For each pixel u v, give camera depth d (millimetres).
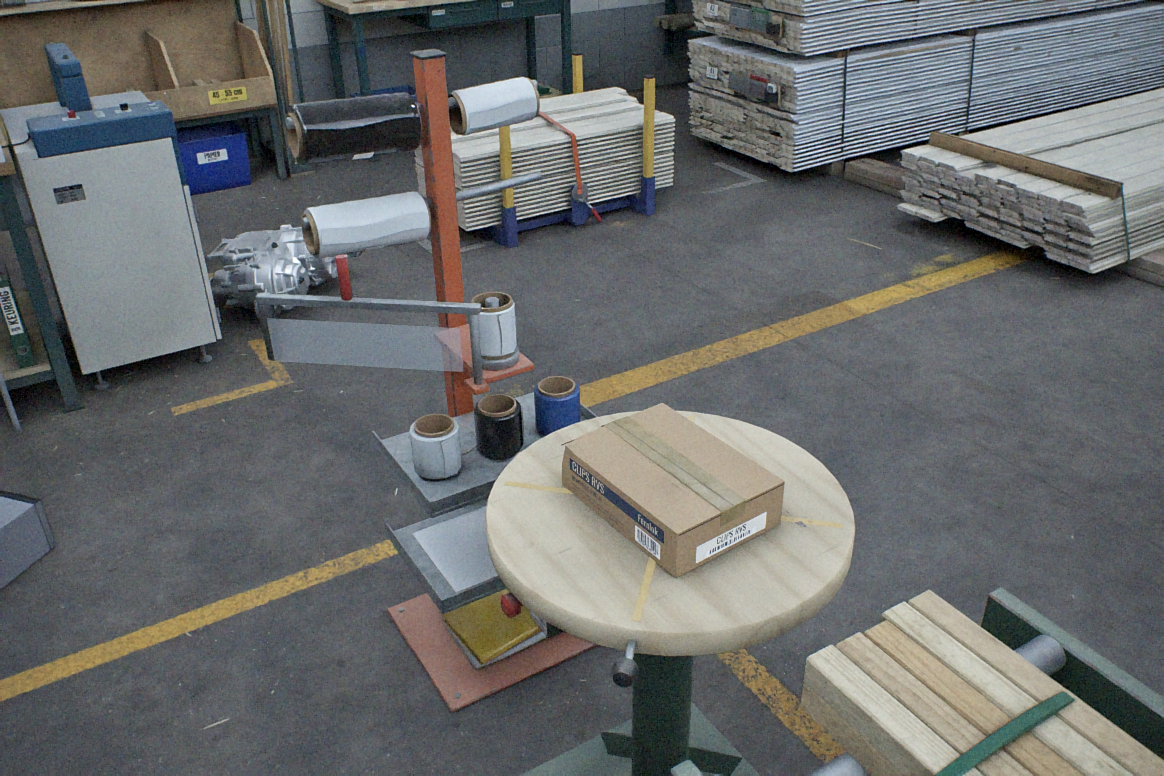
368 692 2332
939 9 5524
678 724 1816
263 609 2585
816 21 5118
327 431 3340
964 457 3137
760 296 4217
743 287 4300
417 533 2370
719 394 3508
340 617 2555
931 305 4111
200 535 2860
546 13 6198
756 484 1526
